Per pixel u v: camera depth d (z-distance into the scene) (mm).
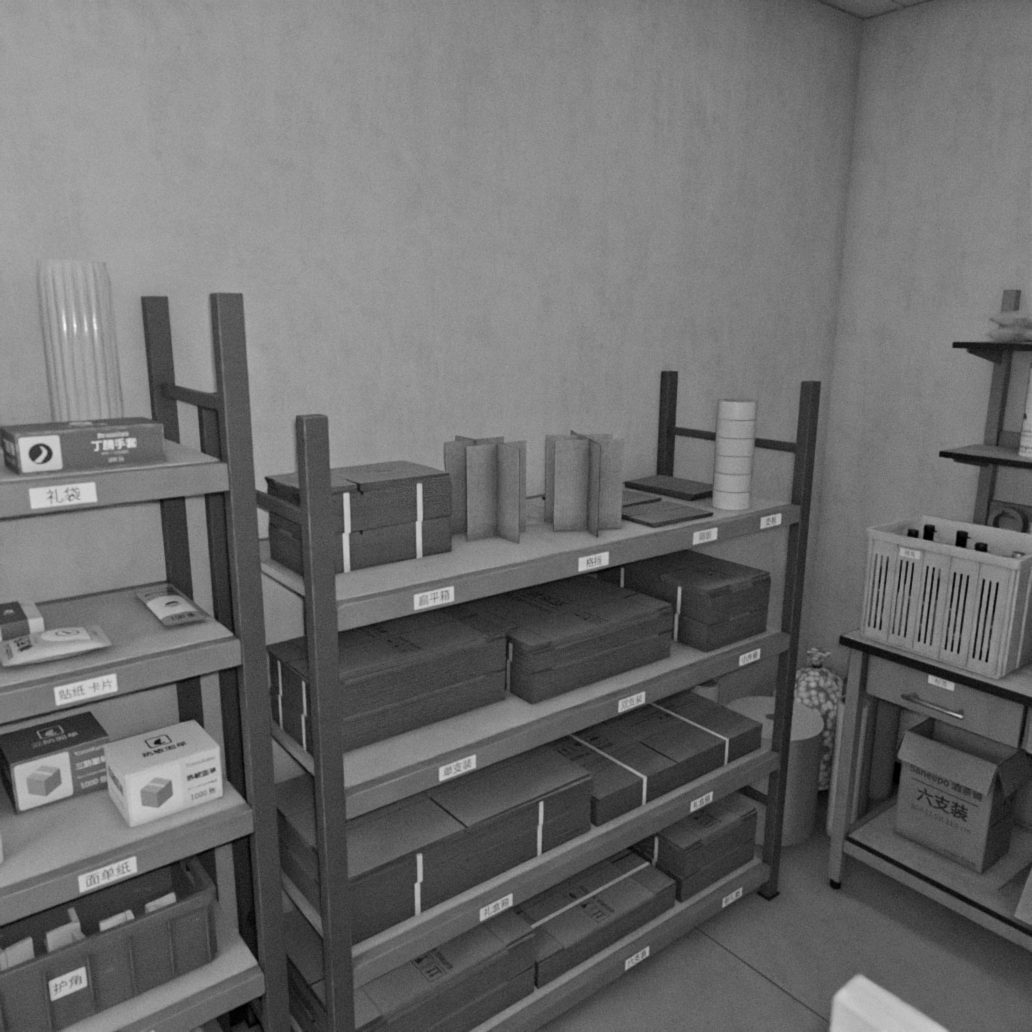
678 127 2568
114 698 1845
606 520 2084
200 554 1904
